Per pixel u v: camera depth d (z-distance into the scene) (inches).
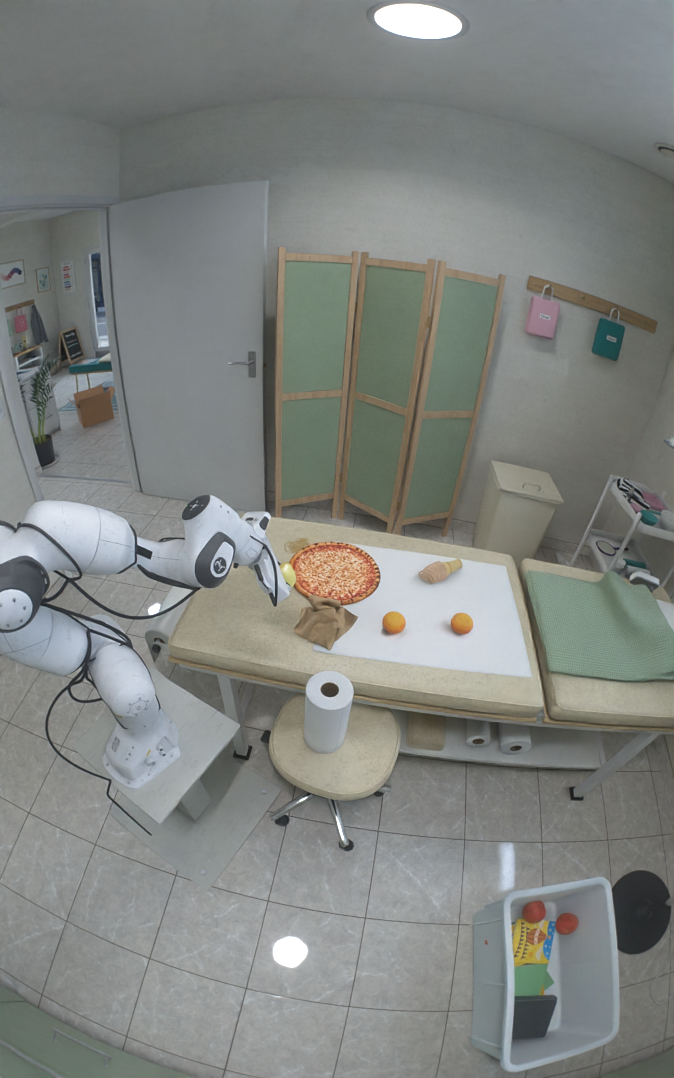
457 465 93.03
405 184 57.49
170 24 15.64
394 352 75.19
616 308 61.93
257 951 40.67
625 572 69.98
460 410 82.79
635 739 45.08
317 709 37.47
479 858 50.72
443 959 39.85
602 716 39.47
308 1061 28.98
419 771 61.53
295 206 64.12
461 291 63.98
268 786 58.41
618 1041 23.94
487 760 52.91
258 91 41.76
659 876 43.67
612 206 48.14
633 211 46.95
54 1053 17.17
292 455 94.00
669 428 69.12
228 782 58.37
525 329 71.25
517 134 43.63
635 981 31.20
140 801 35.17
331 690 40.03
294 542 57.82
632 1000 28.81
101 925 40.02
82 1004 30.43
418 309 66.62
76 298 220.94
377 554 56.72
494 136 45.43
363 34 21.42
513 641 46.34
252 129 51.77
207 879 47.21
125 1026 29.53
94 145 46.97
